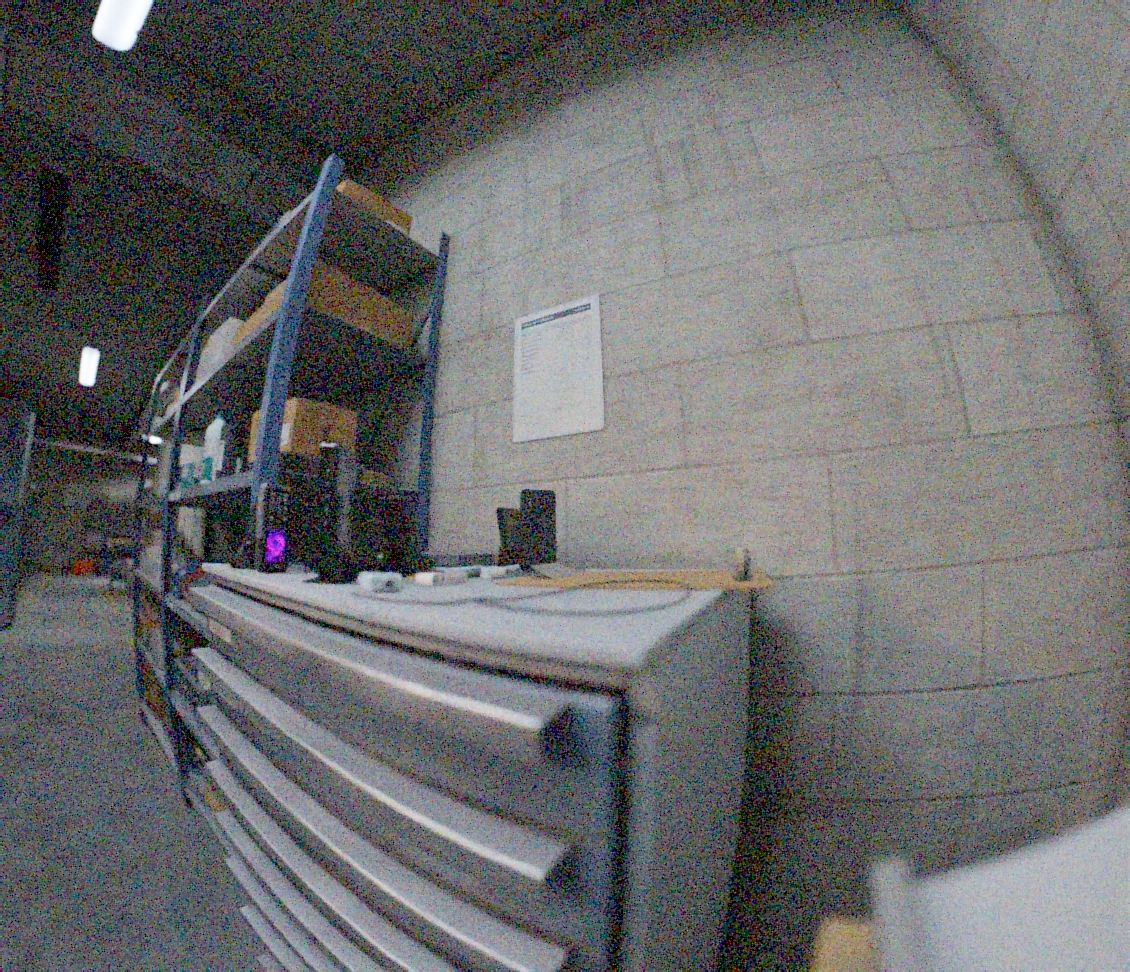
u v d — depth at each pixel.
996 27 0.319
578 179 0.989
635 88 0.946
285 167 1.381
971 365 0.516
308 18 0.919
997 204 0.487
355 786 0.256
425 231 1.293
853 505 0.600
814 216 0.679
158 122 0.932
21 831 0.458
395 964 0.216
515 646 0.240
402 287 1.284
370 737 0.300
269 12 0.847
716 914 0.431
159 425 1.480
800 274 0.686
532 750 0.189
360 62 1.157
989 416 0.495
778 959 0.467
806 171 0.692
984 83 0.438
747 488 0.693
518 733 0.194
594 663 0.215
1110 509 0.361
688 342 0.784
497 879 0.185
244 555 0.538
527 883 0.176
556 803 0.212
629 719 0.219
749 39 0.783
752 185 0.750
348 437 0.987
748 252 0.742
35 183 1.057
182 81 0.915
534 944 0.188
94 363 3.050
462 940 0.189
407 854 0.265
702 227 0.798
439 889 0.238
